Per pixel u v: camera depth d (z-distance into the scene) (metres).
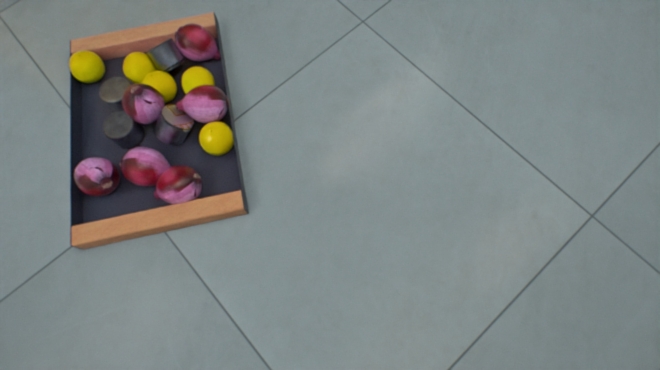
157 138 0.784
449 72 0.817
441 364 0.638
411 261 0.693
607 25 0.843
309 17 0.874
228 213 0.701
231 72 0.833
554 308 0.660
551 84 0.800
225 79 0.792
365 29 0.859
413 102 0.796
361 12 0.874
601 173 0.735
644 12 0.851
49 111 0.816
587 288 0.669
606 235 0.697
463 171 0.745
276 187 0.746
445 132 0.772
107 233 0.685
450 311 0.664
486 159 0.751
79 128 0.787
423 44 0.841
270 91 0.815
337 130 0.781
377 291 0.678
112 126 0.741
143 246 0.716
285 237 0.714
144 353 0.657
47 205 0.748
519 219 0.711
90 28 0.883
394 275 0.686
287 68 0.832
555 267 0.682
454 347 0.645
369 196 0.734
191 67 0.837
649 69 0.805
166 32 0.824
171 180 0.676
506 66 0.817
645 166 0.737
